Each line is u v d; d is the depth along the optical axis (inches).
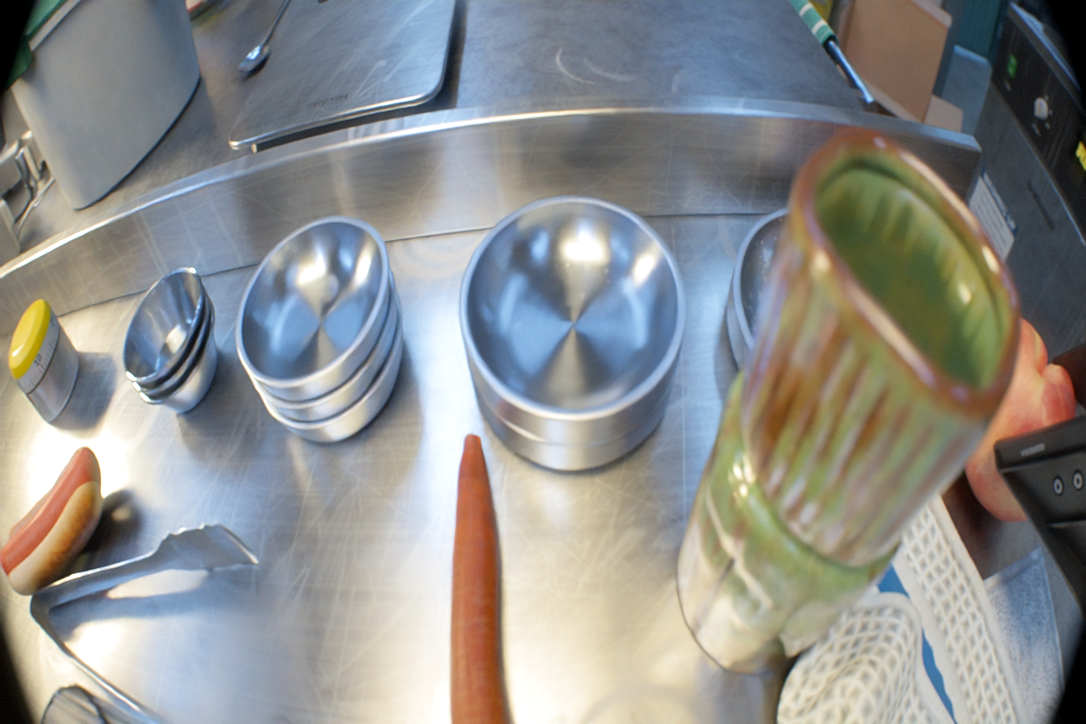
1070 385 6.59
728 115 11.41
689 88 16.41
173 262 13.01
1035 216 33.46
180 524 9.82
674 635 8.60
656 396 9.38
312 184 12.05
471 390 11.21
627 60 17.35
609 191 12.83
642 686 8.22
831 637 7.31
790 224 4.12
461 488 9.50
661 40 18.10
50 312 10.86
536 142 11.85
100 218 11.73
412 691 8.32
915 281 4.88
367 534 9.76
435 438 10.70
